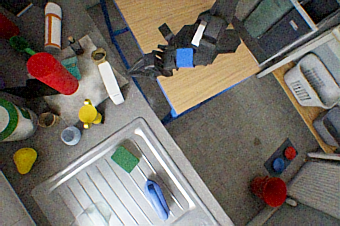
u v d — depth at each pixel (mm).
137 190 646
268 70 1692
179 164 686
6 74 620
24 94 567
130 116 682
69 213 588
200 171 1609
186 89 699
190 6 772
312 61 1554
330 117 1700
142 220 630
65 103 643
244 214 1615
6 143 583
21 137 554
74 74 636
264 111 1837
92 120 529
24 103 615
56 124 616
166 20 736
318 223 1223
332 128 1712
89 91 668
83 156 623
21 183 572
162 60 441
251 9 1510
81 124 644
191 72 715
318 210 1302
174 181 675
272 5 1314
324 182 1389
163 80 688
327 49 1463
